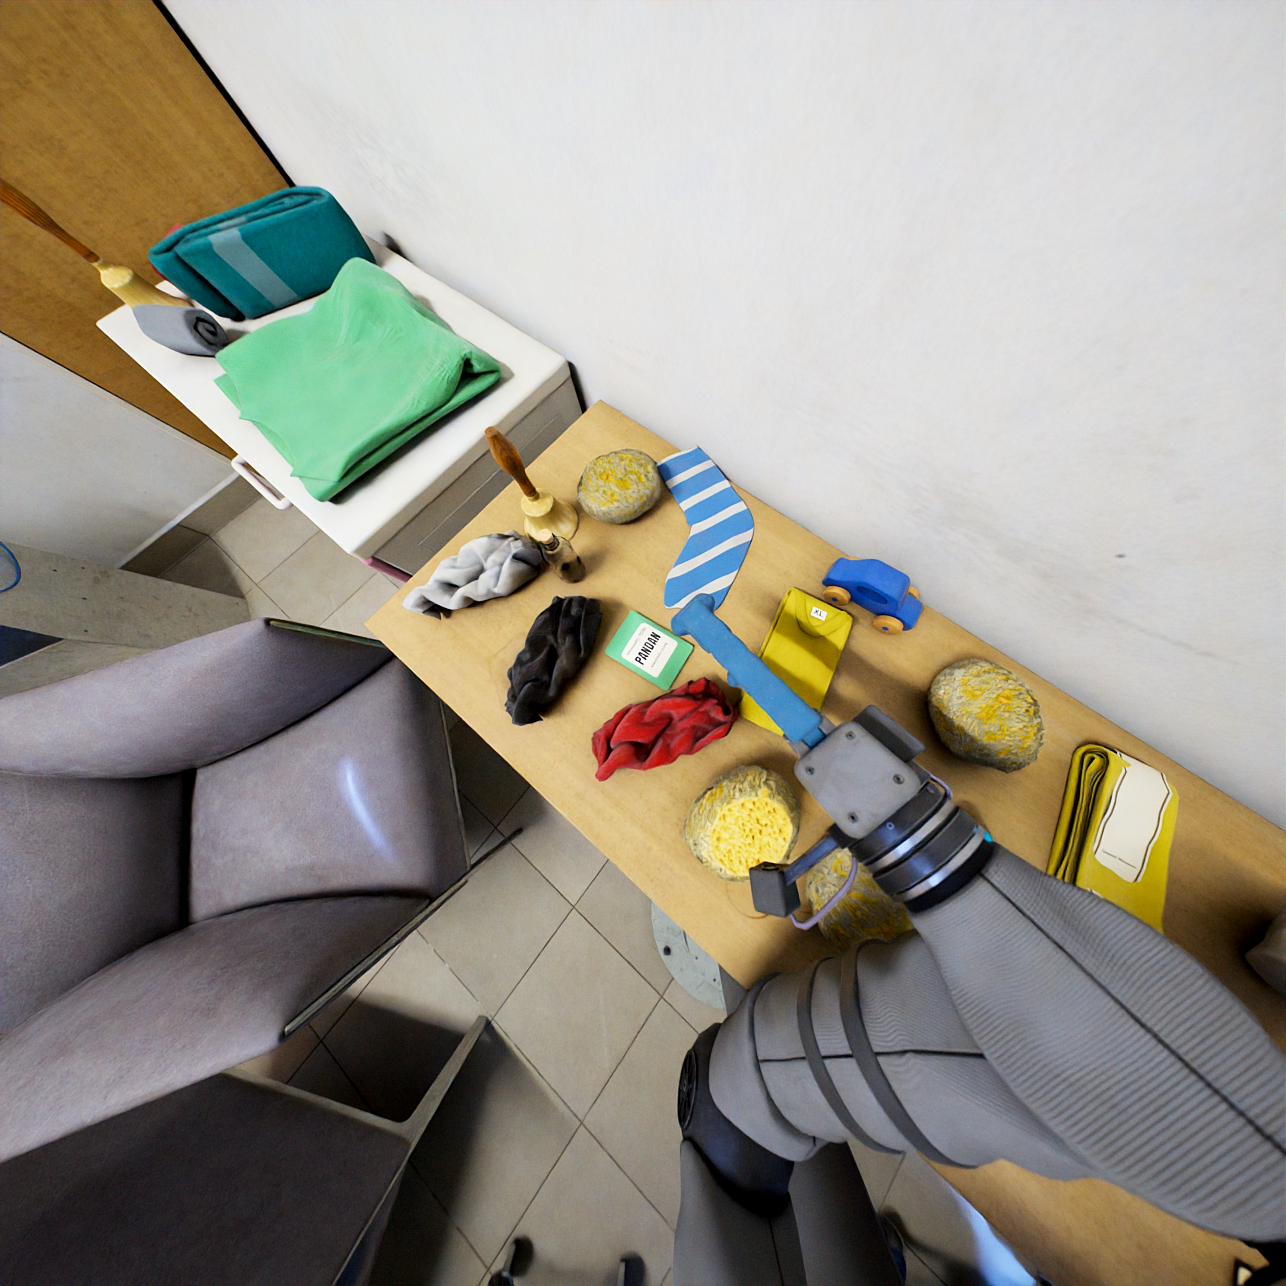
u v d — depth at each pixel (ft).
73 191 1.572
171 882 2.193
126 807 2.124
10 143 1.428
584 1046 3.188
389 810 2.399
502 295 1.601
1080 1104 0.337
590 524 1.494
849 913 0.928
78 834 1.954
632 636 1.297
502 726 1.270
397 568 1.611
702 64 0.653
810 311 0.860
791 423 1.152
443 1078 2.716
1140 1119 0.315
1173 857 1.113
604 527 1.488
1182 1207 0.282
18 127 1.422
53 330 1.722
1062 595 1.024
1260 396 0.554
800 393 1.048
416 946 3.427
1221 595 0.785
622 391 1.595
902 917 0.908
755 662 0.647
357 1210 1.985
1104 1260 0.878
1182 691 1.021
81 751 1.881
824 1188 1.264
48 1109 1.353
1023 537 0.963
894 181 0.618
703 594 0.763
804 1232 1.181
